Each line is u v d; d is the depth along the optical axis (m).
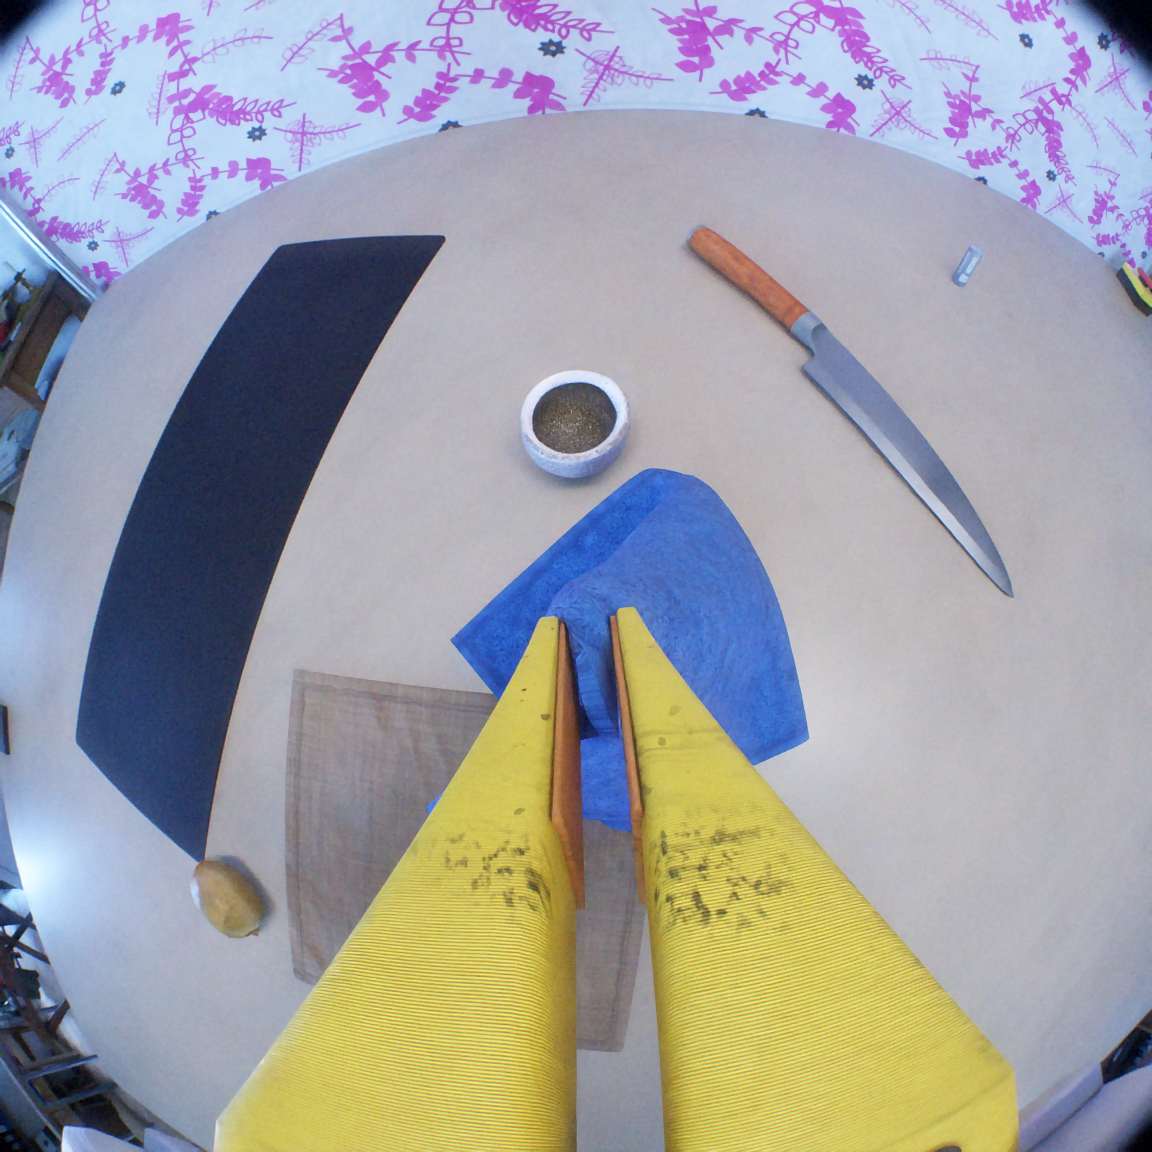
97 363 0.420
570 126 0.391
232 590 0.316
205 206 0.425
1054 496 0.265
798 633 0.273
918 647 0.262
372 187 0.400
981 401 0.286
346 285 0.363
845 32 0.197
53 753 0.317
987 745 0.243
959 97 0.211
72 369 0.437
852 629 0.269
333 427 0.331
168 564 0.329
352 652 0.299
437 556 0.304
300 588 0.311
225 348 0.370
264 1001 0.254
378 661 0.296
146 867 0.284
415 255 0.361
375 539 0.311
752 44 0.267
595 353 0.321
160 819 0.289
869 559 0.276
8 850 0.370
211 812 0.288
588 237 0.346
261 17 0.149
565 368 0.321
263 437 0.339
